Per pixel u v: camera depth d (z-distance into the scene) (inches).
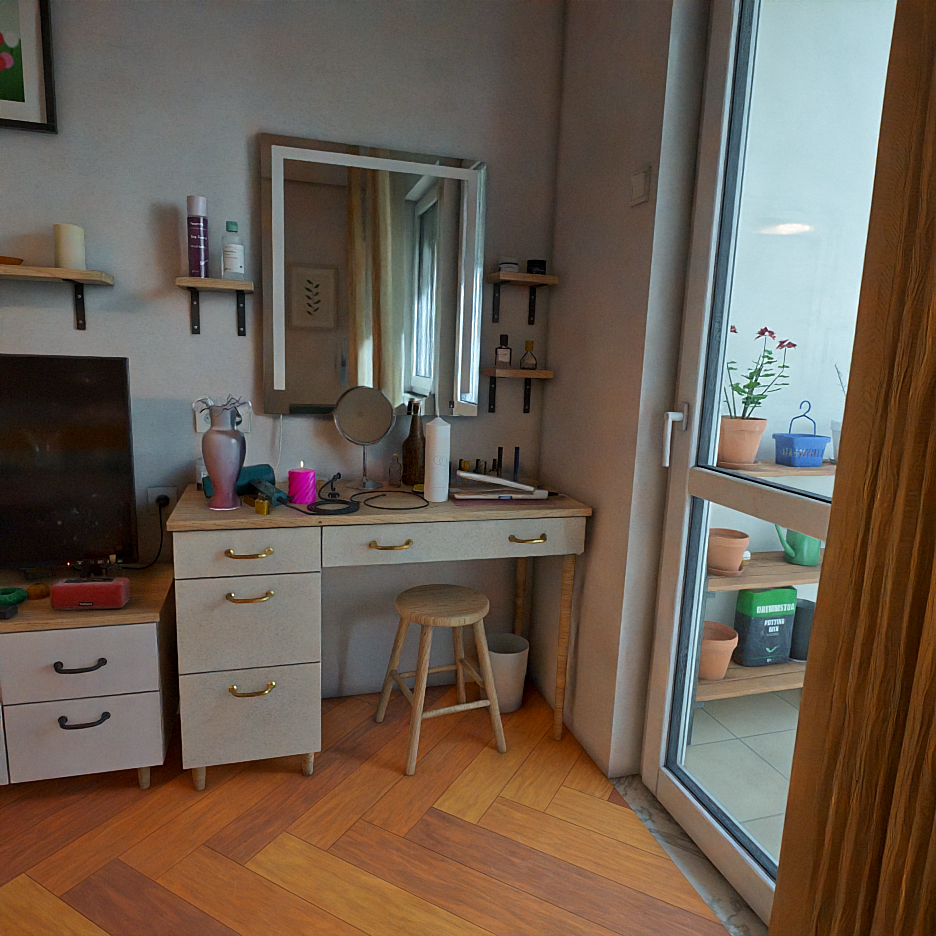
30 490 66.32
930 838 23.66
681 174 63.30
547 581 89.31
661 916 55.56
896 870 25.53
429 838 63.58
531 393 89.37
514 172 83.35
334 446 82.93
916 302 24.17
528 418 89.90
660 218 63.48
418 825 65.28
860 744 26.51
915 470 24.28
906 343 24.49
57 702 62.70
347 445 83.38
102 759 64.88
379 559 68.66
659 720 69.28
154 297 74.08
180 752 75.38
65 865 58.33
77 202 70.30
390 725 82.68
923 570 24.32
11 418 64.71
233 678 66.42
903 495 24.44
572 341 80.99
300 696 68.82
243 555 62.90
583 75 77.16
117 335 73.68
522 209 84.50
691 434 63.46
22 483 66.00
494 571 92.53
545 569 89.91
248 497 66.01
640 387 66.30
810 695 29.56
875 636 25.57
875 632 26.55
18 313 70.54
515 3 79.71
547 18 81.13
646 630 71.65
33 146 68.27
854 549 26.57
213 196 73.99
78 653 62.47
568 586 77.11
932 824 24.41
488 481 75.22
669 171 62.88
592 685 77.10
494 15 79.26
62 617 61.88
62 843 60.89
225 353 77.29
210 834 62.89
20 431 65.14
